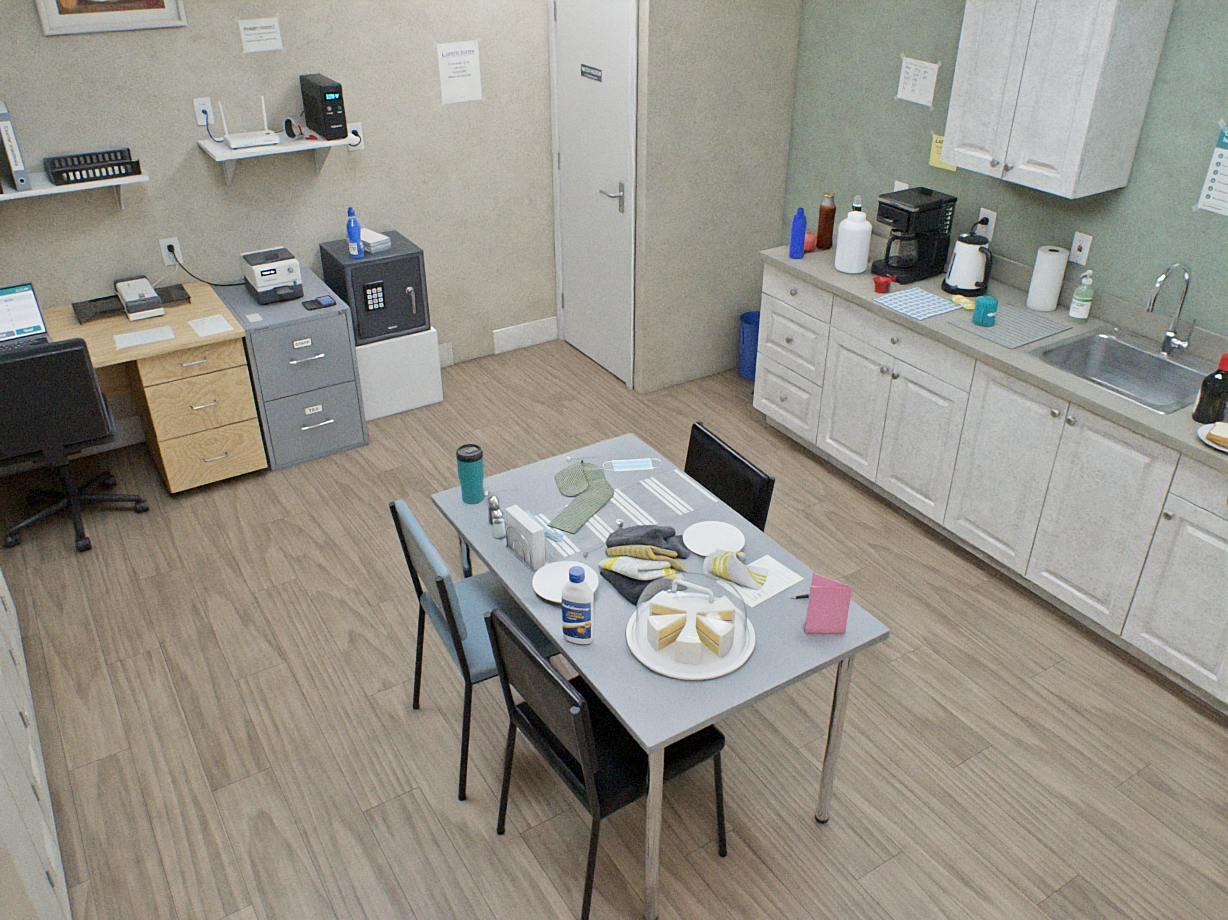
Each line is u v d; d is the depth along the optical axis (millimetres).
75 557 4085
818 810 2948
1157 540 3278
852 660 2648
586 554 2852
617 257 5161
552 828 2947
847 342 4273
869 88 4589
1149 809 3010
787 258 4492
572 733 2336
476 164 5217
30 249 4290
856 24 4553
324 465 4708
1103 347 3776
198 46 4299
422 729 3281
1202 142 3414
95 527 4268
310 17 4487
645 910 2666
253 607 3814
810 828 2949
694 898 2750
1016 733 3271
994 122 3717
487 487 3170
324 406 4658
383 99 4816
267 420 4537
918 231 4110
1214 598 3164
